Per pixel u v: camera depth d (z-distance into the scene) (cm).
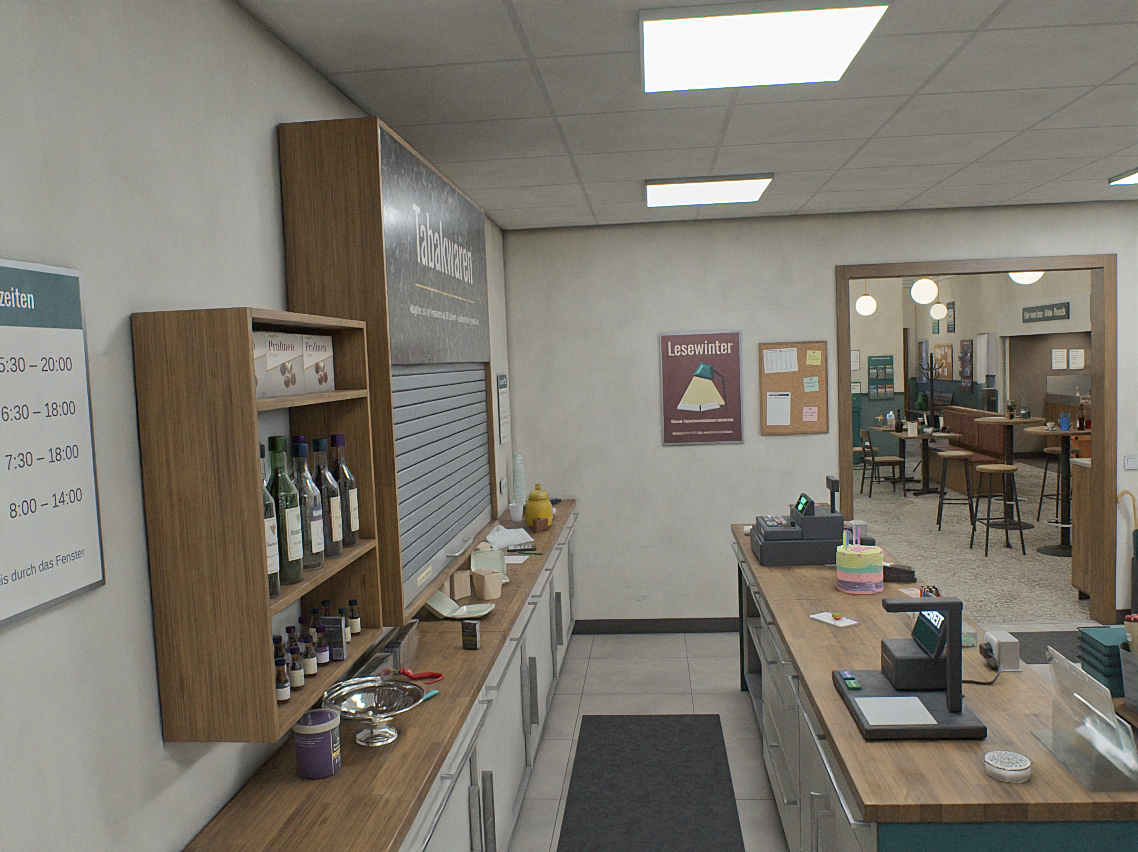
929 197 524.6
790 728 304.2
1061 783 184.5
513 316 595.7
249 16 216.9
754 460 588.8
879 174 450.1
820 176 450.2
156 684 167.5
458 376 328.4
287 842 174.3
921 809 179.4
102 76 156.3
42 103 140.2
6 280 128.9
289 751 216.8
